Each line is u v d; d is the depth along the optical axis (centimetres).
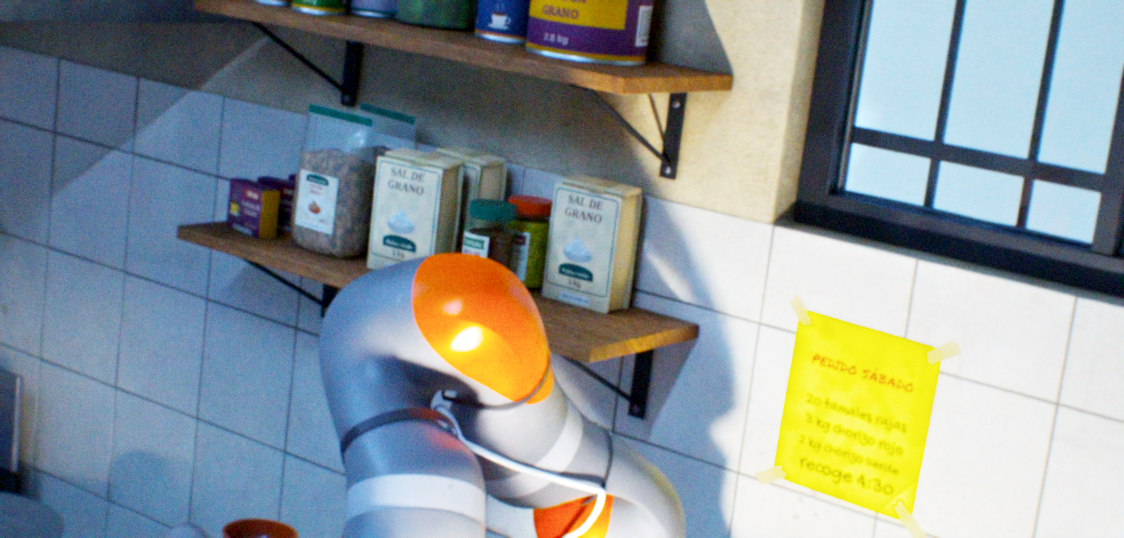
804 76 237.5
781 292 238.4
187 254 304.7
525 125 260.9
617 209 242.5
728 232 242.3
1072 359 216.0
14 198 330.3
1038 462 219.7
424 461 177.7
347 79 279.1
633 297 252.3
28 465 335.3
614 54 234.2
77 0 255.8
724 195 242.5
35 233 327.7
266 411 296.9
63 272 324.0
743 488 244.6
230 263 298.7
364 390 184.3
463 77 266.8
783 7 234.7
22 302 331.7
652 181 249.0
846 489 235.0
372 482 177.6
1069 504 217.8
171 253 306.9
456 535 176.1
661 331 239.1
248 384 298.8
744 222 240.7
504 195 264.0
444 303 182.5
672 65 242.6
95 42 313.8
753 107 238.7
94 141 315.9
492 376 186.1
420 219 249.4
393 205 251.2
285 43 266.4
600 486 202.4
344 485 288.1
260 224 265.5
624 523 208.7
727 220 242.2
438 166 249.0
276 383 295.0
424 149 272.1
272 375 295.4
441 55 235.9
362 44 277.8
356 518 177.3
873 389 231.5
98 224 317.3
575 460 200.0
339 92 281.5
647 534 208.7
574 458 199.8
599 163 253.9
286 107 288.5
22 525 283.9
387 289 186.0
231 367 300.8
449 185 250.1
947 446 226.5
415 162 250.4
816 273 235.1
